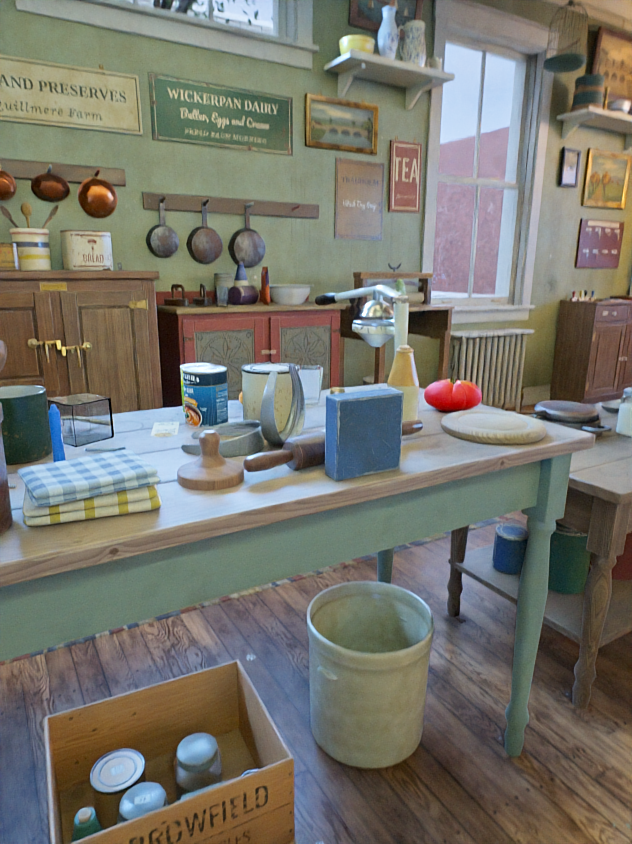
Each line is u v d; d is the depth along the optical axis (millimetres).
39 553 633
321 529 883
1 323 2264
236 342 2883
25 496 727
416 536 994
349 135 3394
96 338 2459
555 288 4652
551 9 3954
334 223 3493
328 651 1233
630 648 1705
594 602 1376
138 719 1258
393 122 3535
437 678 1576
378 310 1303
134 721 1255
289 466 900
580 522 1393
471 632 1778
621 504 1250
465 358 4183
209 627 1793
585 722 1424
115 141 2782
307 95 3191
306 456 881
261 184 3204
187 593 790
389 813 1181
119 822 1086
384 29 3115
